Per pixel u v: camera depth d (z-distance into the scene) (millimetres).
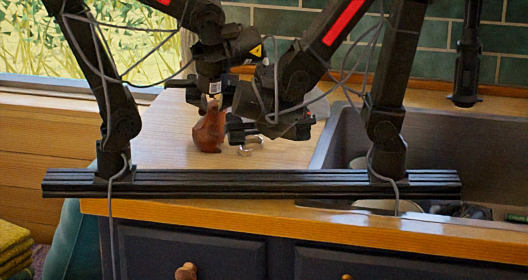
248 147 1941
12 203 2500
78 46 1609
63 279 2036
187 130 2010
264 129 1738
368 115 1683
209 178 1759
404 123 2111
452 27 2148
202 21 1642
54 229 2506
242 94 1645
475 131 2084
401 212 1711
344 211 1714
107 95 1659
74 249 1999
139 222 1815
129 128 1692
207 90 1759
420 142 2121
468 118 2075
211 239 1777
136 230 1804
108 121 1680
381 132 1681
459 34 2151
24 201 2489
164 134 1992
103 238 1848
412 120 2104
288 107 1674
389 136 1685
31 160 2432
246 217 1714
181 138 1976
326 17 1605
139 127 1706
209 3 1640
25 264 2180
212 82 1734
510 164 2097
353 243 1690
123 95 1679
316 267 1751
